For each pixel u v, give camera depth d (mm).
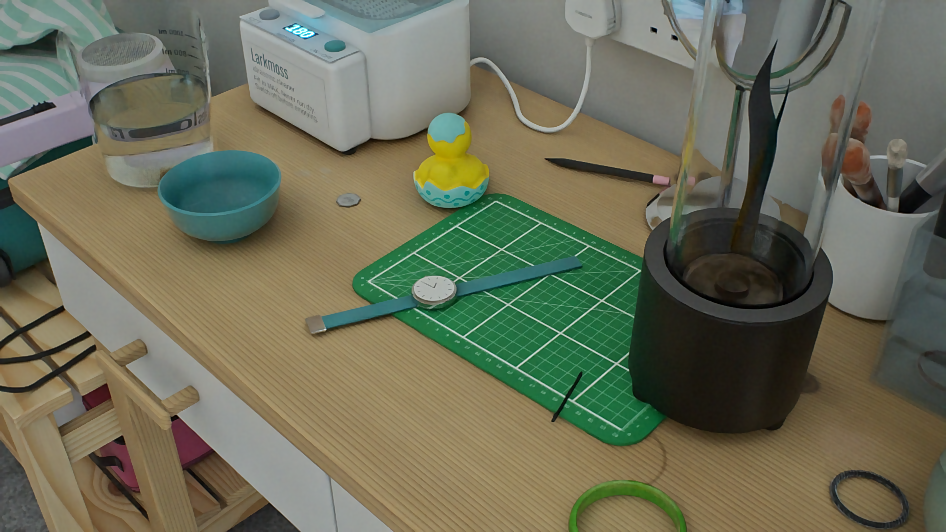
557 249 845
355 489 667
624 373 727
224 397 808
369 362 744
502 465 665
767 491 644
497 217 883
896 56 801
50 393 1142
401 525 639
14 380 1160
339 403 712
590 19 928
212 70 1636
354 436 687
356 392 720
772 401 654
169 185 864
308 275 827
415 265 831
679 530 611
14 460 1683
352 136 961
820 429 686
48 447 1170
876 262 740
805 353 645
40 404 1130
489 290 804
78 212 903
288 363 745
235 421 814
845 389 715
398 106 962
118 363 883
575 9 936
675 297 623
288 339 765
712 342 622
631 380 722
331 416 702
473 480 655
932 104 797
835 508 633
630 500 641
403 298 793
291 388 724
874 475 648
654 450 673
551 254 840
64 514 1229
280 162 965
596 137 994
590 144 983
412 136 1000
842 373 728
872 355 743
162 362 884
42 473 1180
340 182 936
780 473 656
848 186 741
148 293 811
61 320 1243
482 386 723
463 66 998
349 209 901
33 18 1229
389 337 766
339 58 918
